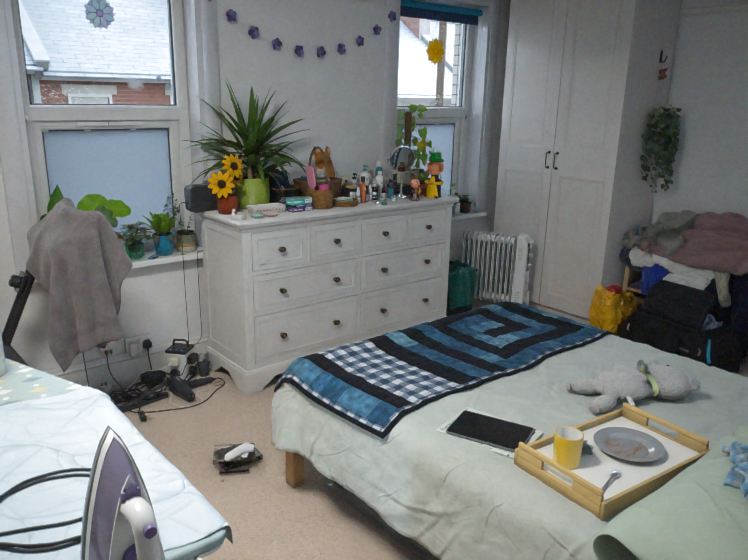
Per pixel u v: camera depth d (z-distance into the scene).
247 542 2.435
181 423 3.279
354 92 4.291
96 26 3.338
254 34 3.714
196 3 3.488
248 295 3.470
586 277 4.705
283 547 2.413
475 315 3.193
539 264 4.995
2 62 2.980
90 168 3.511
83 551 0.953
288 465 2.763
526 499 1.792
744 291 4.058
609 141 4.391
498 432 2.106
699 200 4.592
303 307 3.724
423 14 4.597
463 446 2.023
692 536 1.451
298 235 3.588
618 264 4.715
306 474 2.873
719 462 1.703
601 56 4.342
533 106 4.812
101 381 3.624
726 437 1.974
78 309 2.849
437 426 2.155
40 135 3.301
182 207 3.869
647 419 2.121
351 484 2.335
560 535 1.681
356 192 3.939
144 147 3.669
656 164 4.496
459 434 2.086
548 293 4.977
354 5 4.137
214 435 3.175
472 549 1.903
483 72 5.023
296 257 3.612
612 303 4.415
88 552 0.941
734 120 4.333
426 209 4.175
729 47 4.284
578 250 4.719
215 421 3.308
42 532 1.123
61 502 1.204
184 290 3.839
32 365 3.388
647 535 1.486
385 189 4.110
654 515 1.525
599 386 2.368
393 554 2.391
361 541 2.456
